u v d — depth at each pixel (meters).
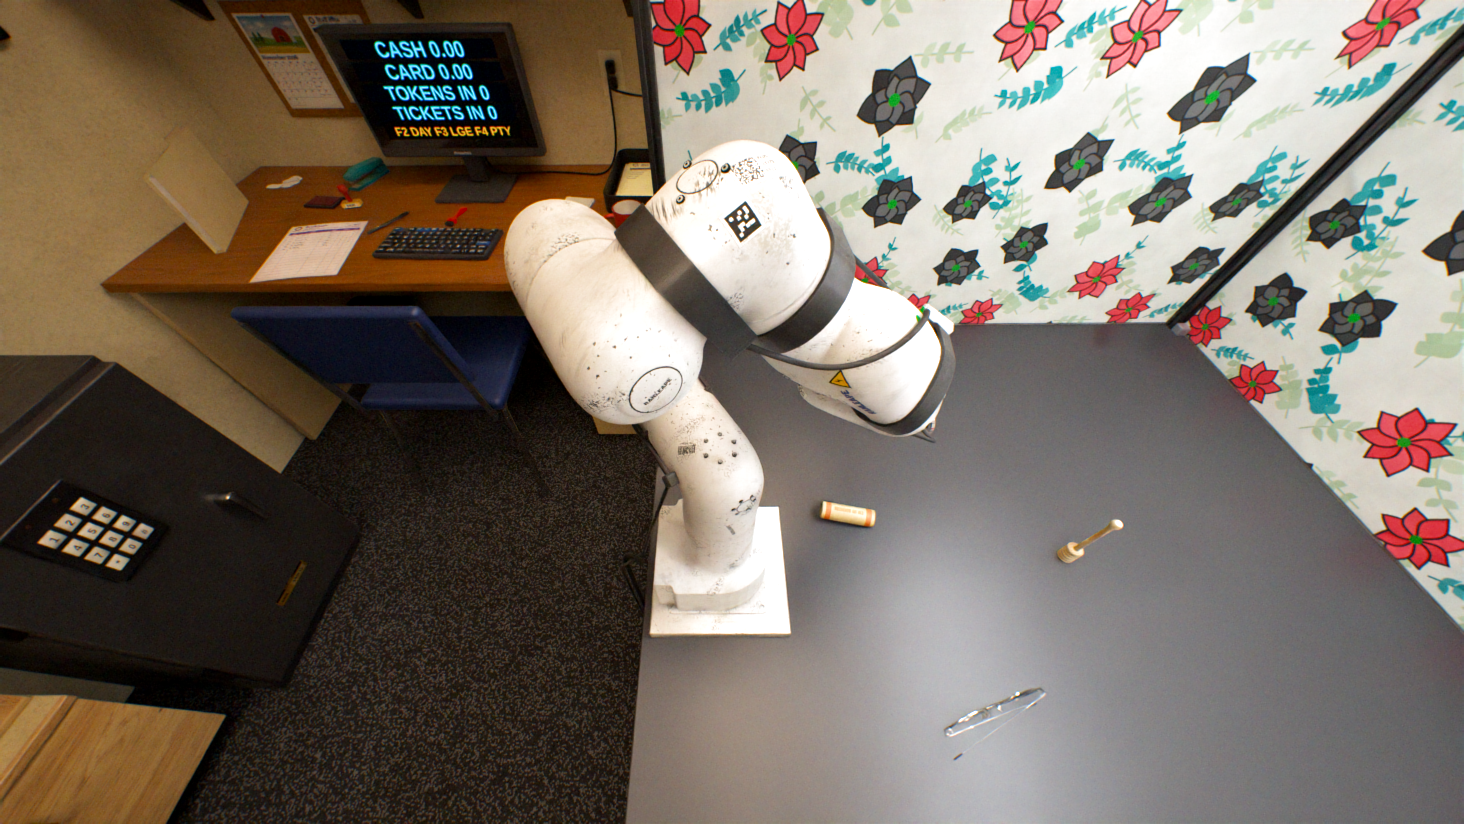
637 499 1.622
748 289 0.224
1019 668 0.556
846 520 0.660
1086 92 0.620
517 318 1.537
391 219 1.359
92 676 1.123
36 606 0.782
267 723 1.220
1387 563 0.631
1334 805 0.476
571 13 1.281
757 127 0.653
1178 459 0.738
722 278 0.211
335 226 1.347
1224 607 0.598
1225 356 0.844
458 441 1.783
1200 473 0.721
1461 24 0.563
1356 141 0.656
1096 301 0.896
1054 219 0.762
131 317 1.267
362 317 0.967
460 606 1.402
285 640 1.231
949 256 0.817
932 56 0.588
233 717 1.229
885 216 0.758
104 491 0.868
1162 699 0.535
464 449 1.759
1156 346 0.898
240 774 1.154
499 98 1.274
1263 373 0.785
